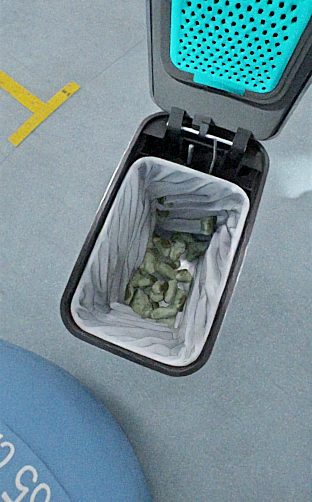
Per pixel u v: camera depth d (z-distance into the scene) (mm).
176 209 448
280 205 673
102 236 321
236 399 581
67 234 673
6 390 237
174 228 536
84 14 844
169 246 537
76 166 712
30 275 654
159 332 378
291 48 185
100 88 768
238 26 185
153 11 202
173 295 532
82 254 300
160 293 536
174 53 227
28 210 690
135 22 828
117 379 599
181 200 409
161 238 546
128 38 812
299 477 539
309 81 219
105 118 742
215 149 331
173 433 569
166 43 220
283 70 204
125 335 330
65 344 618
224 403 580
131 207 370
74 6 854
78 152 721
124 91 761
